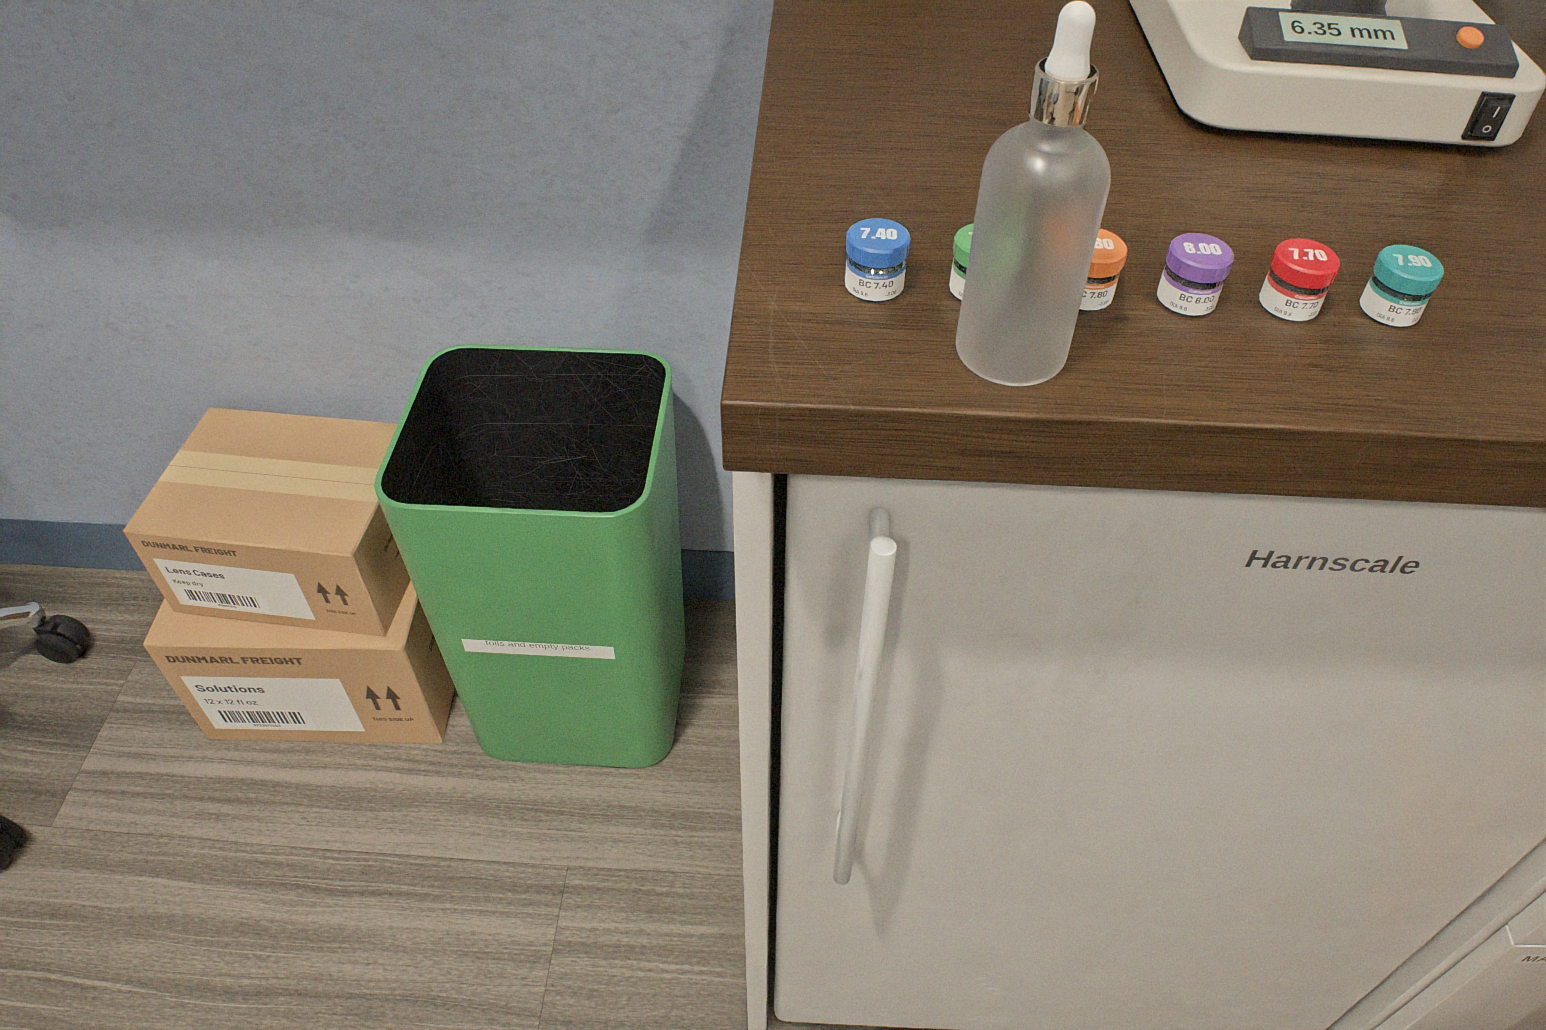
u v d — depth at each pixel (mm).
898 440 426
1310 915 836
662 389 1152
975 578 557
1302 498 504
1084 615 575
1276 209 518
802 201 516
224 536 1114
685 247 1092
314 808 1273
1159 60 607
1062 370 431
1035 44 643
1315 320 457
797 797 733
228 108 1001
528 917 1188
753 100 974
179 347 1219
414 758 1322
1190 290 447
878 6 679
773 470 441
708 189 1043
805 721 663
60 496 1418
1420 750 656
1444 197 531
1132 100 594
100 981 1125
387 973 1142
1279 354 440
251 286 1152
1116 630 583
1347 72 533
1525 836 732
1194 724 646
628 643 1121
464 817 1269
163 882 1205
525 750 1295
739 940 1173
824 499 521
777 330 447
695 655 1433
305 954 1153
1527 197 533
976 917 862
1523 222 516
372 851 1237
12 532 1473
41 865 1214
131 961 1142
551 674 1169
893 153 549
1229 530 522
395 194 1062
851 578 562
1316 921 844
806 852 792
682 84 966
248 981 1131
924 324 451
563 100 983
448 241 1099
